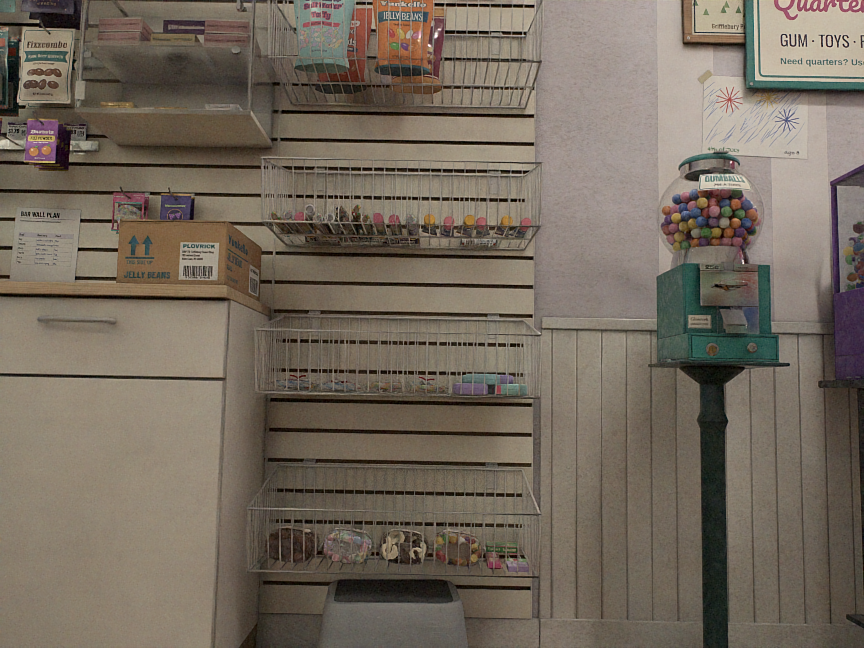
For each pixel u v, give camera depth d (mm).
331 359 1936
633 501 1913
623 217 1987
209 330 1541
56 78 1818
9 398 1529
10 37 1894
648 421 1932
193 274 1554
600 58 2027
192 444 1520
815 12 2007
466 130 1990
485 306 1947
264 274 1957
